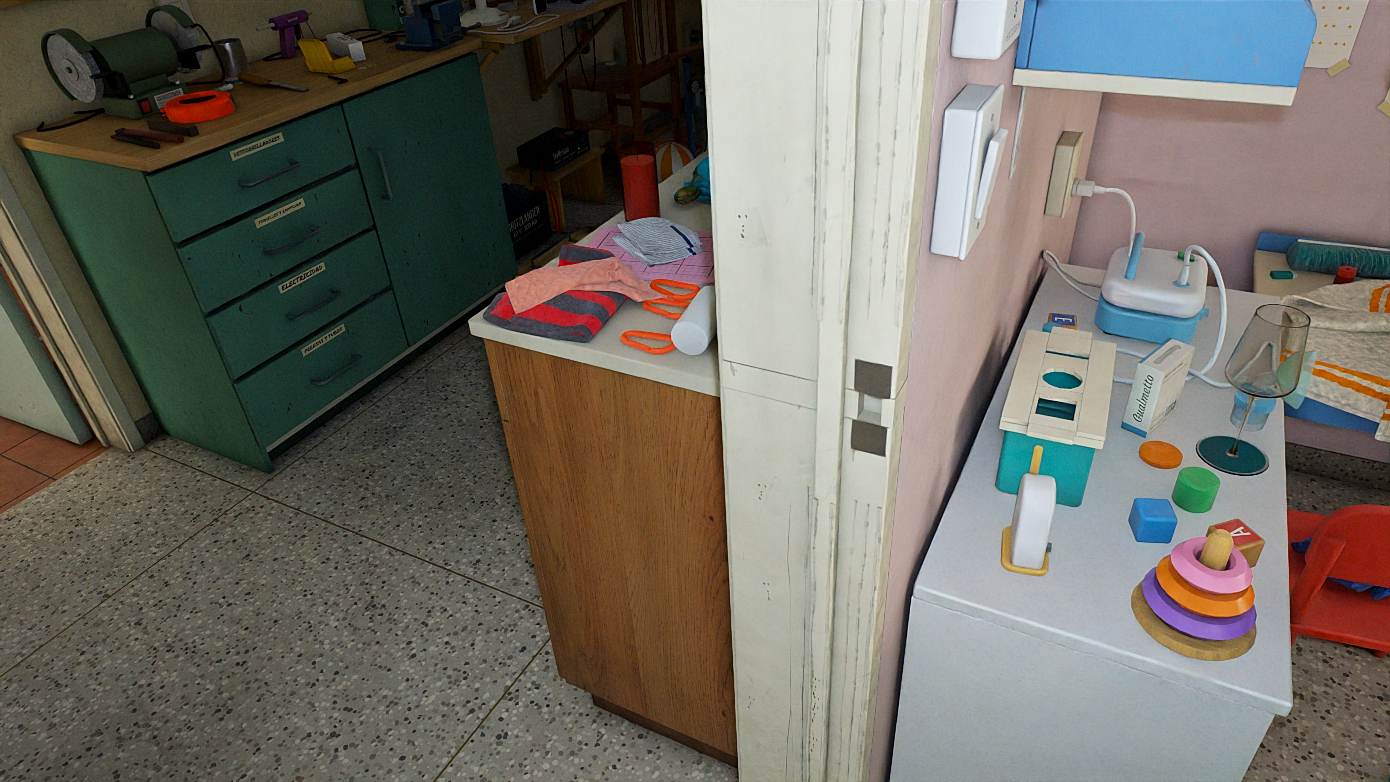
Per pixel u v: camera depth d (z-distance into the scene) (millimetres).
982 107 621
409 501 2237
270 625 1918
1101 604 928
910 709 1077
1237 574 838
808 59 588
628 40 3522
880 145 596
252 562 2084
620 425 1207
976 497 1076
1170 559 890
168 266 2042
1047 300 1465
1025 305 1447
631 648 1493
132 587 2038
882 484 752
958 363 949
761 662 967
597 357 1145
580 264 1238
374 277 2509
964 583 962
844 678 914
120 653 1876
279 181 2168
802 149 624
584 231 3575
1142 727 917
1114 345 1128
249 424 2271
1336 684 1650
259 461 2350
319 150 2251
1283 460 1101
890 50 560
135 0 2231
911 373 735
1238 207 1907
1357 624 1389
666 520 1268
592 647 1552
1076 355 1124
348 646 1857
